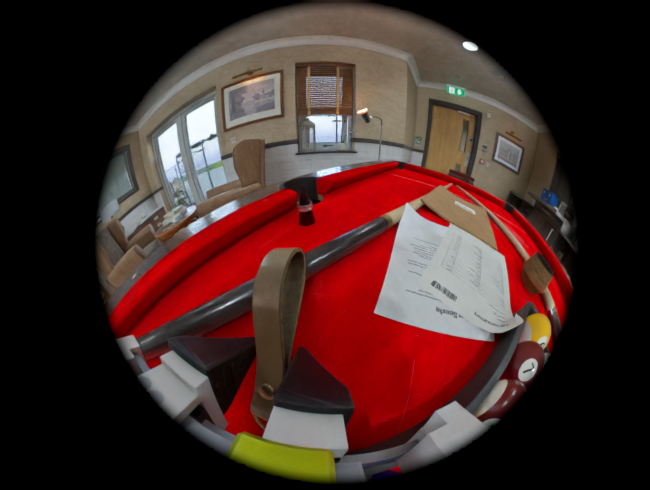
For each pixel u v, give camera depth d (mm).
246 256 159
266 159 1474
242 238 190
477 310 90
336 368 73
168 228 709
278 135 1313
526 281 83
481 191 497
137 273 62
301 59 671
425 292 119
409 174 616
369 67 814
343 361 77
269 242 182
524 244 174
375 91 1063
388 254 164
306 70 822
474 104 850
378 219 186
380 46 524
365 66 805
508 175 1101
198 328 65
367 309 111
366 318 105
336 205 272
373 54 656
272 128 1237
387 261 155
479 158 1411
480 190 499
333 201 288
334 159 1643
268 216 211
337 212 248
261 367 54
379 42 454
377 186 386
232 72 531
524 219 259
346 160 1672
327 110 1231
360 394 57
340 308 113
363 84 996
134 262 343
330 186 307
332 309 112
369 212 250
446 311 99
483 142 1185
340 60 737
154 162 780
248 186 1008
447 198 332
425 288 122
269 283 70
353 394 57
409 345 82
